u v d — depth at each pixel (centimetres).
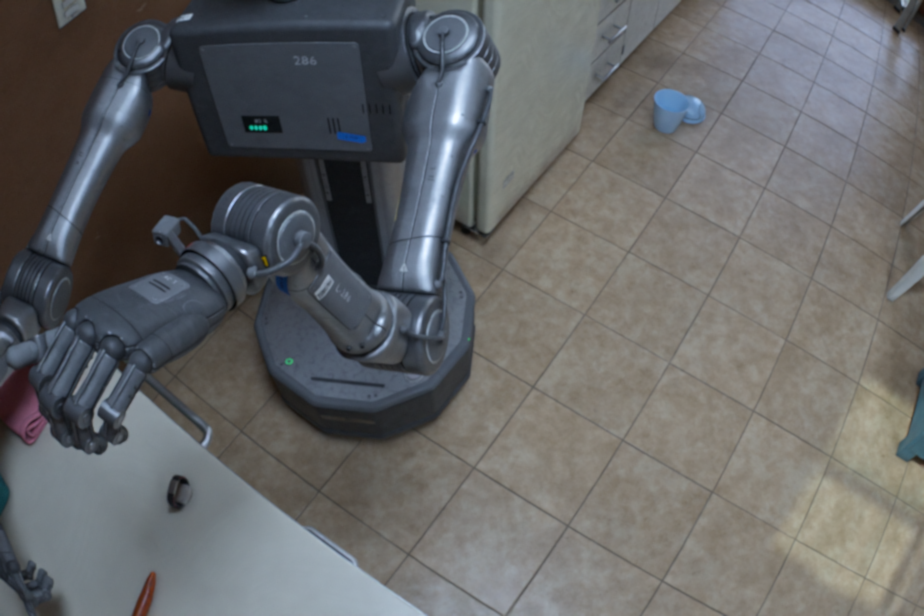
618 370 200.6
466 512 177.4
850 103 275.7
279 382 172.2
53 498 87.4
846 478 181.2
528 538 173.8
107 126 92.7
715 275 219.6
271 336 175.0
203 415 189.9
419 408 175.5
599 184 239.4
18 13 93.4
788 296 215.8
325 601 83.0
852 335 208.1
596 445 188.1
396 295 86.7
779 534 173.0
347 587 84.1
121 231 161.7
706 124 259.1
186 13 92.3
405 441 187.8
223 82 98.8
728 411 193.7
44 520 85.2
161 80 101.1
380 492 179.8
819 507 176.8
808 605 160.9
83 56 121.0
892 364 202.1
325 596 83.3
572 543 173.1
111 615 78.7
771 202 238.0
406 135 93.7
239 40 91.7
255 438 186.8
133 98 94.1
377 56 93.7
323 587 84.0
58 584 79.8
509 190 209.2
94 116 92.0
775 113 266.0
